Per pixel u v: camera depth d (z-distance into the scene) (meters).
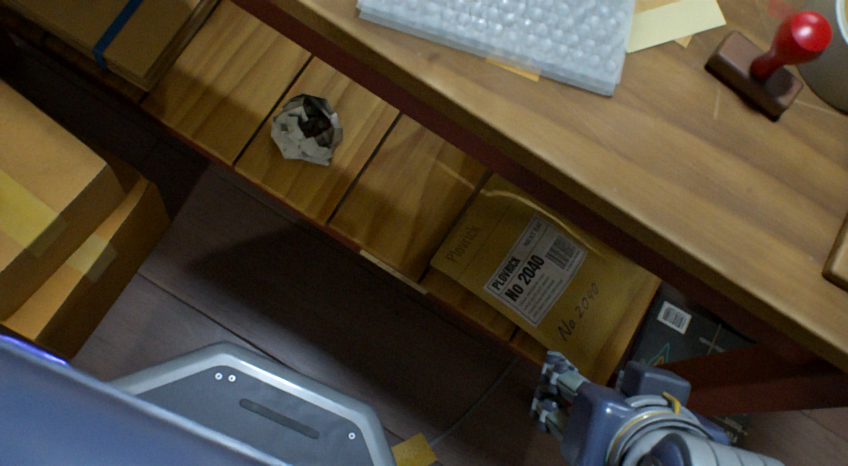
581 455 0.531
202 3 1.089
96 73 1.087
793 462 1.445
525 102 0.552
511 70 0.555
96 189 1.005
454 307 1.112
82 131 1.357
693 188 0.560
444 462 1.341
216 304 1.333
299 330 1.347
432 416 1.354
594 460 0.525
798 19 0.515
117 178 1.121
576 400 0.569
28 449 0.130
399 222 1.114
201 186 1.371
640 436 0.491
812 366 0.697
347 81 1.145
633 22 0.579
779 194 0.570
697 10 0.590
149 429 0.144
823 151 0.584
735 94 0.582
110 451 0.135
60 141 0.980
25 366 0.147
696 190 0.560
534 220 1.122
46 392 0.141
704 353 1.430
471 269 1.094
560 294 1.091
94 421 0.139
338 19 0.542
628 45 0.575
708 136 0.571
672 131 0.567
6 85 0.984
